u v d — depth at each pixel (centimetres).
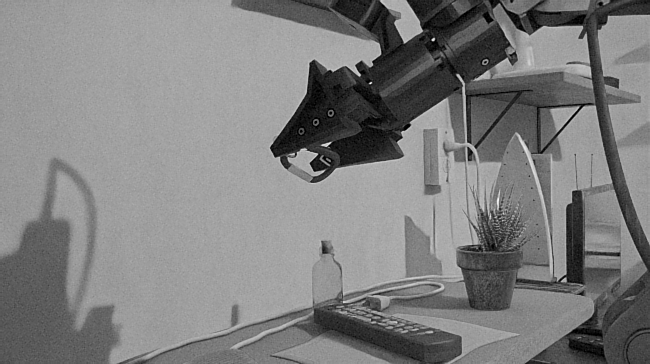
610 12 44.8
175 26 81.6
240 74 90.7
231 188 89.3
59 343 69.2
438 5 50.2
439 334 64.9
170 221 81.0
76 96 70.8
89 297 72.1
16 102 65.6
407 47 51.8
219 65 87.6
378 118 54.1
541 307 87.1
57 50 69.1
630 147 235.0
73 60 70.5
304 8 101.9
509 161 112.7
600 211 147.0
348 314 74.3
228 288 88.9
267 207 95.1
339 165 59.8
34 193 67.0
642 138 232.5
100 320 73.2
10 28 65.1
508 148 112.7
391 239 122.3
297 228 100.5
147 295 78.2
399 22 124.6
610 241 156.9
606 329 47.3
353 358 65.5
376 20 54.1
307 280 102.4
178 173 82.0
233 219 89.6
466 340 71.2
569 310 85.3
